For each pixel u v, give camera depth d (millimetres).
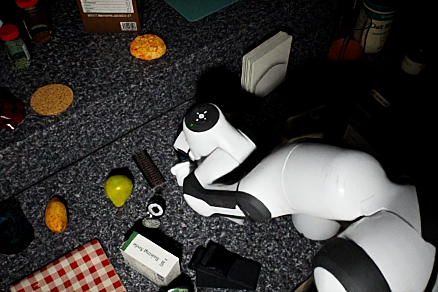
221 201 716
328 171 527
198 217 1087
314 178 542
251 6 1288
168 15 1259
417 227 483
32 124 1008
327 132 1210
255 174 658
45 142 1073
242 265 992
